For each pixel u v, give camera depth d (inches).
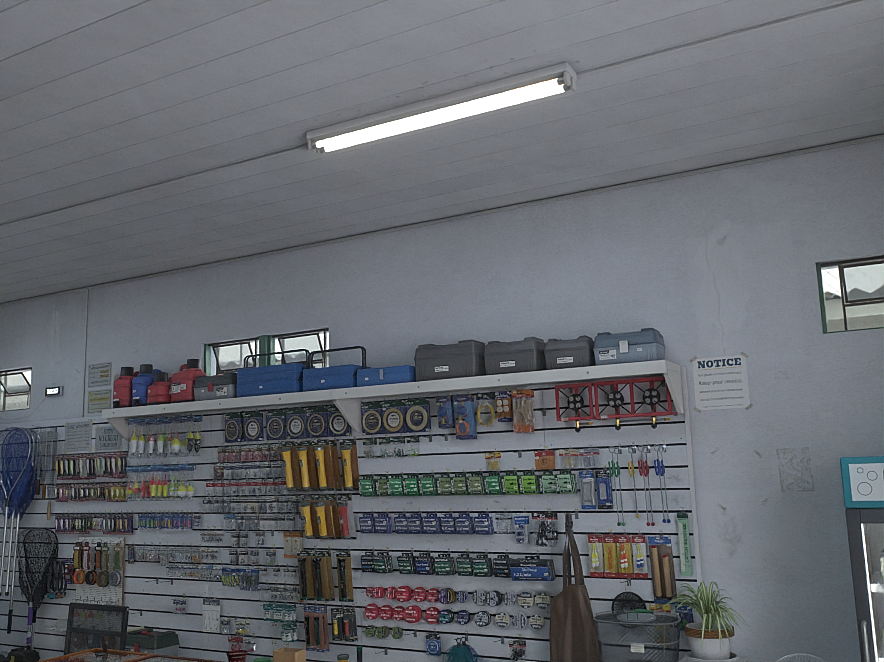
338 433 205.53
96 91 130.59
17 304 277.23
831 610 151.13
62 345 263.49
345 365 196.16
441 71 127.41
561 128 150.18
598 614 170.50
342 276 213.99
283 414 215.61
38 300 272.18
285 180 172.45
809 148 162.83
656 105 141.74
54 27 111.86
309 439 211.36
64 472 251.23
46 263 232.11
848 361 155.06
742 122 149.91
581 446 176.83
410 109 137.97
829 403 155.69
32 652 235.53
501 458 185.31
